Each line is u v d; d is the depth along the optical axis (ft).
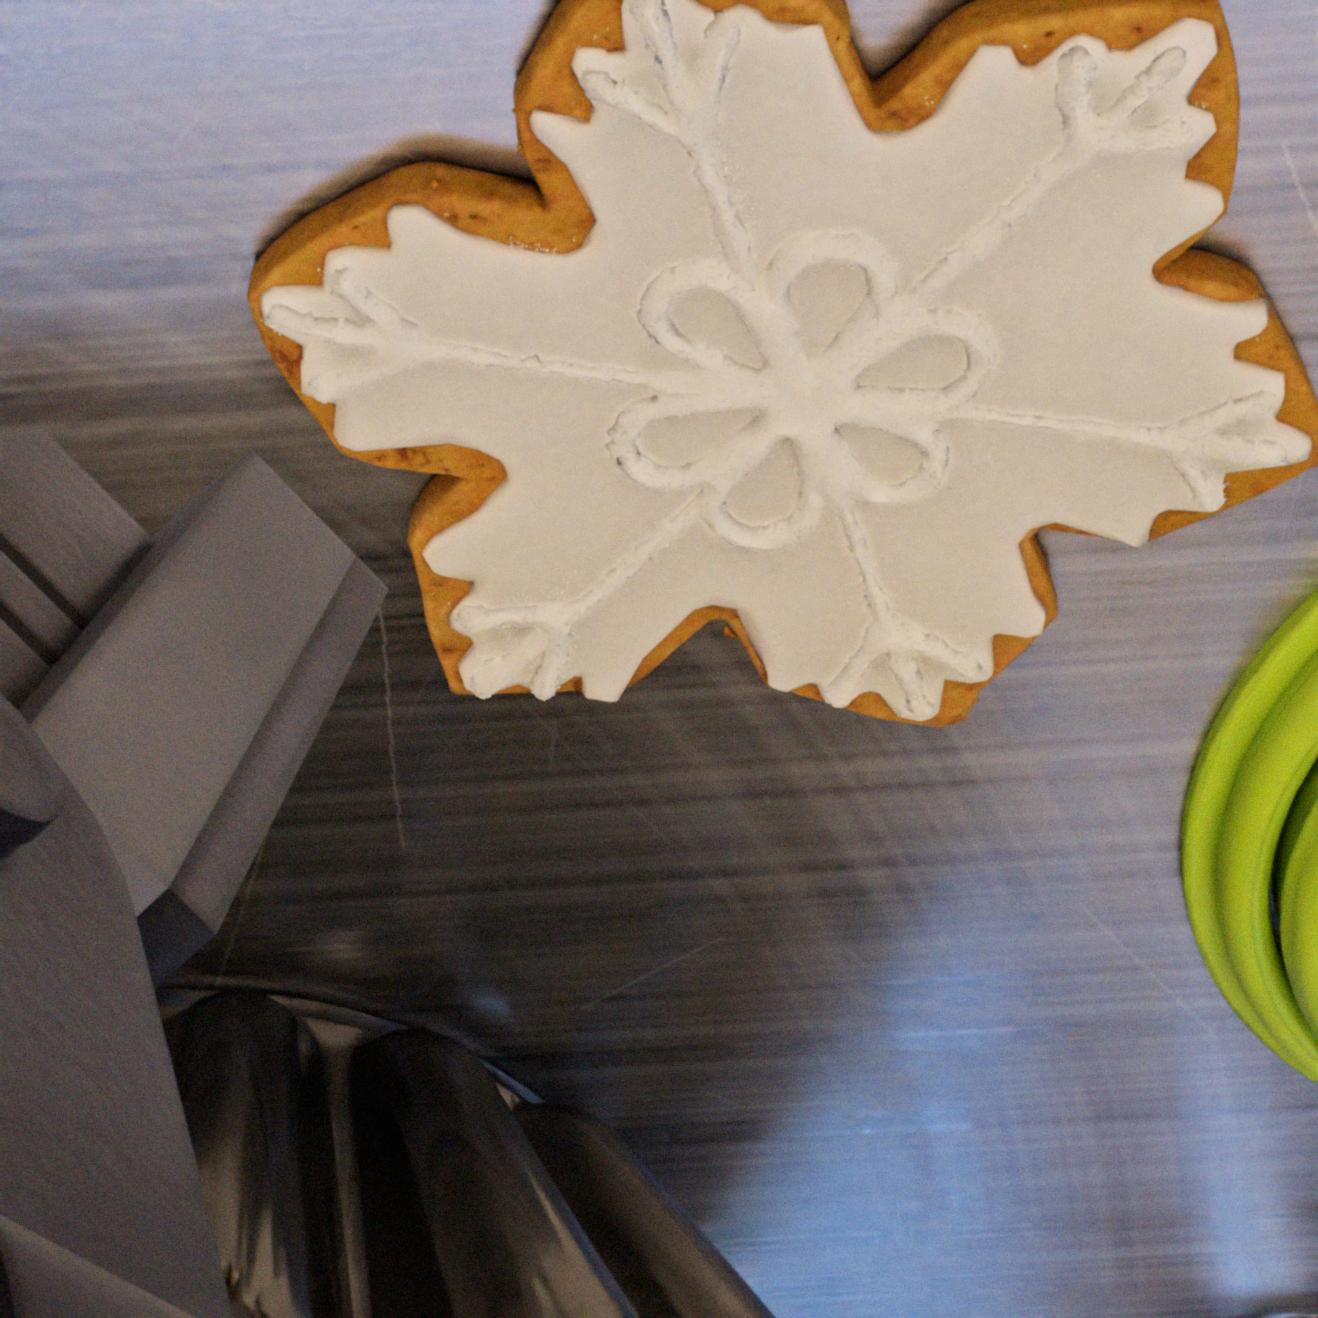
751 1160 1.307
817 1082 1.273
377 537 1.074
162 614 0.292
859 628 1.071
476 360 0.987
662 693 1.125
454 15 0.936
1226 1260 1.358
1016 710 1.133
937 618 1.068
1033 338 0.988
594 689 1.090
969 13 0.928
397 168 0.968
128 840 0.250
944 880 1.193
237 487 0.338
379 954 1.217
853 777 1.155
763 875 1.190
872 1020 1.248
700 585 1.057
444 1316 1.001
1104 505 1.036
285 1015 1.178
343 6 0.933
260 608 0.315
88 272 0.997
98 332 1.013
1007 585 1.060
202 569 0.310
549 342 0.987
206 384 1.028
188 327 1.012
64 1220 0.193
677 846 1.179
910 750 1.146
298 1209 1.012
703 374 0.993
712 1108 1.283
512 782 1.154
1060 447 1.019
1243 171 0.977
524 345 0.988
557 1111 1.231
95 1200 0.198
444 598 1.066
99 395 1.030
